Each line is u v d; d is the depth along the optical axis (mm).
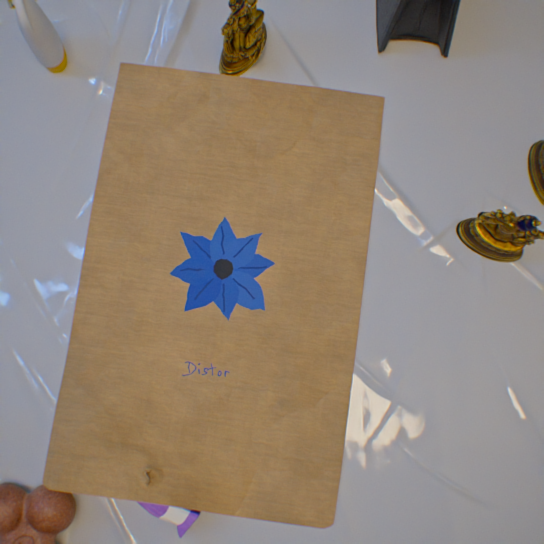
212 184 637
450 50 660
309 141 644
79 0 666
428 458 605
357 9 665
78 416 587
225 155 641
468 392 613
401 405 611
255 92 651
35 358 616
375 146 642
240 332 618
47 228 633
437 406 611
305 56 658
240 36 608
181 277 625
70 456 574
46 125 647
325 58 658
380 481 602
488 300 625
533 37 663
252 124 646
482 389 614
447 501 599
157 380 611
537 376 615
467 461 604
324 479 600
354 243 630
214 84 650
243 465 602
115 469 574
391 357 617
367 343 619
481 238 600
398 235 633
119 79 651
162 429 600
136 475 575
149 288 623
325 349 617
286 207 635
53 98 651
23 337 618
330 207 635
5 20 662
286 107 649
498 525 596
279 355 615
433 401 612
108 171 637
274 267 627
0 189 637
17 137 645
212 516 597
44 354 616
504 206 637
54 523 559
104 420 588
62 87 652
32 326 620
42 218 634
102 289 623
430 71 656
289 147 643
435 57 659
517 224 548
